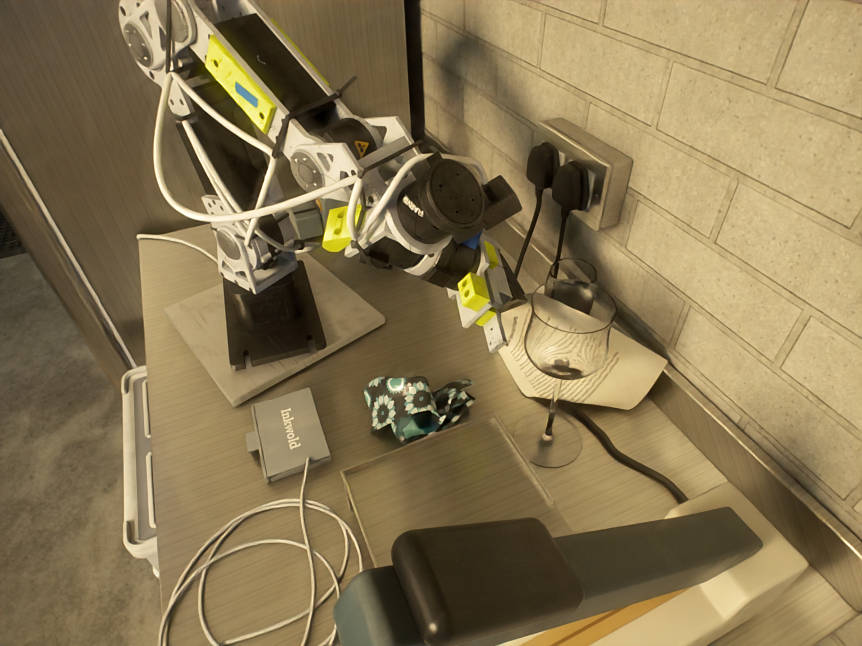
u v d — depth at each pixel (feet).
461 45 2.936
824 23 1.275
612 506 1.880
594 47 2.004
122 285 3.439
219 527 1.854
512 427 2.142
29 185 2.922
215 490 1.961
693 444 2.064
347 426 2.164
